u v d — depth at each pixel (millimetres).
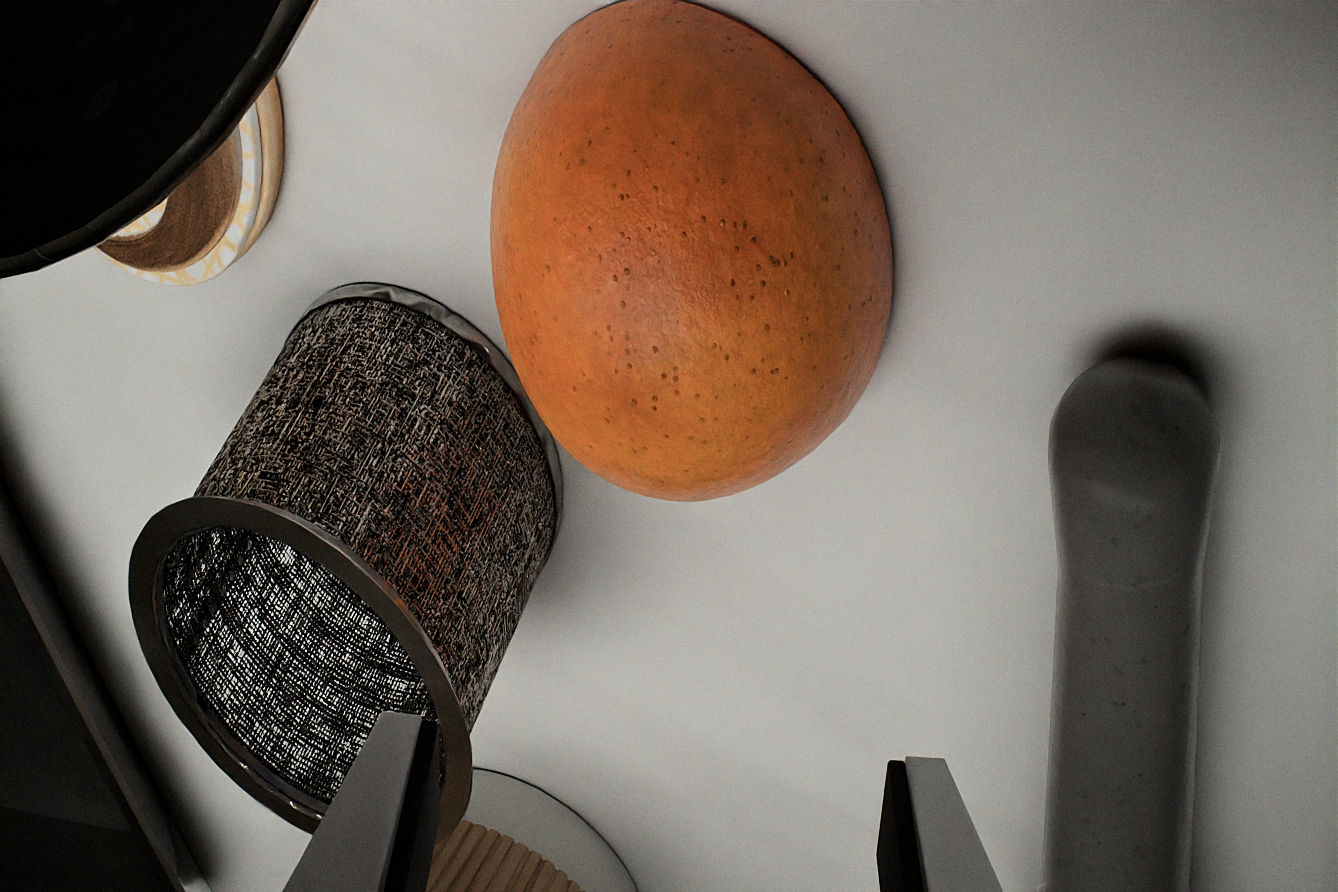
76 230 193
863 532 327
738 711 366
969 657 334
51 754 490
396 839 159
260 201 330
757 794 378
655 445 277
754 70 272
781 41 279
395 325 330
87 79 222
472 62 303
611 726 384
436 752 174
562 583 365
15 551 420
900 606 333
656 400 272
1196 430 264
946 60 269
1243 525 294
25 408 406
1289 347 272
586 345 273
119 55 222
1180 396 267
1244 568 299
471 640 313
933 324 296
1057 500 274
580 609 367
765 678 358
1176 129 261
